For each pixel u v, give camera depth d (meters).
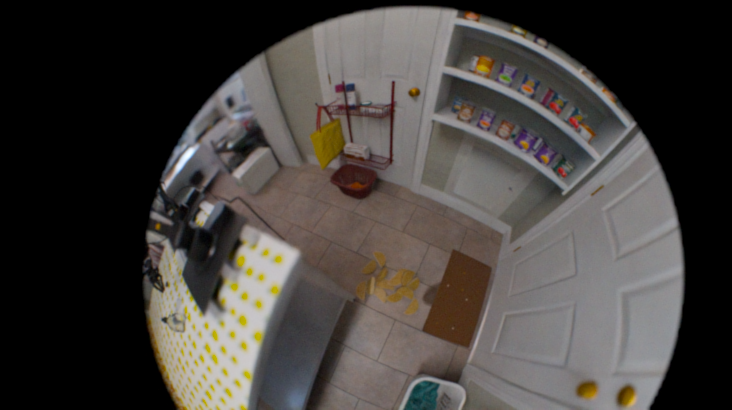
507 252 1.255
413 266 1.271
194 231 0.225
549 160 0.528
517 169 0.832
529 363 0.569
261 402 0.774
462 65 0.367
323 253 1.220
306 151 1.332
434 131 0.850
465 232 1.417
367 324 1.113
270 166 1.315
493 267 1.351
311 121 0.930
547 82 0.247
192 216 0.322
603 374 0.218
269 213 1.269
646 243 0.166
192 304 0.268
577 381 0.299
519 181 0.903
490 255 1.381
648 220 0.146
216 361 0.247
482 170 0.979
